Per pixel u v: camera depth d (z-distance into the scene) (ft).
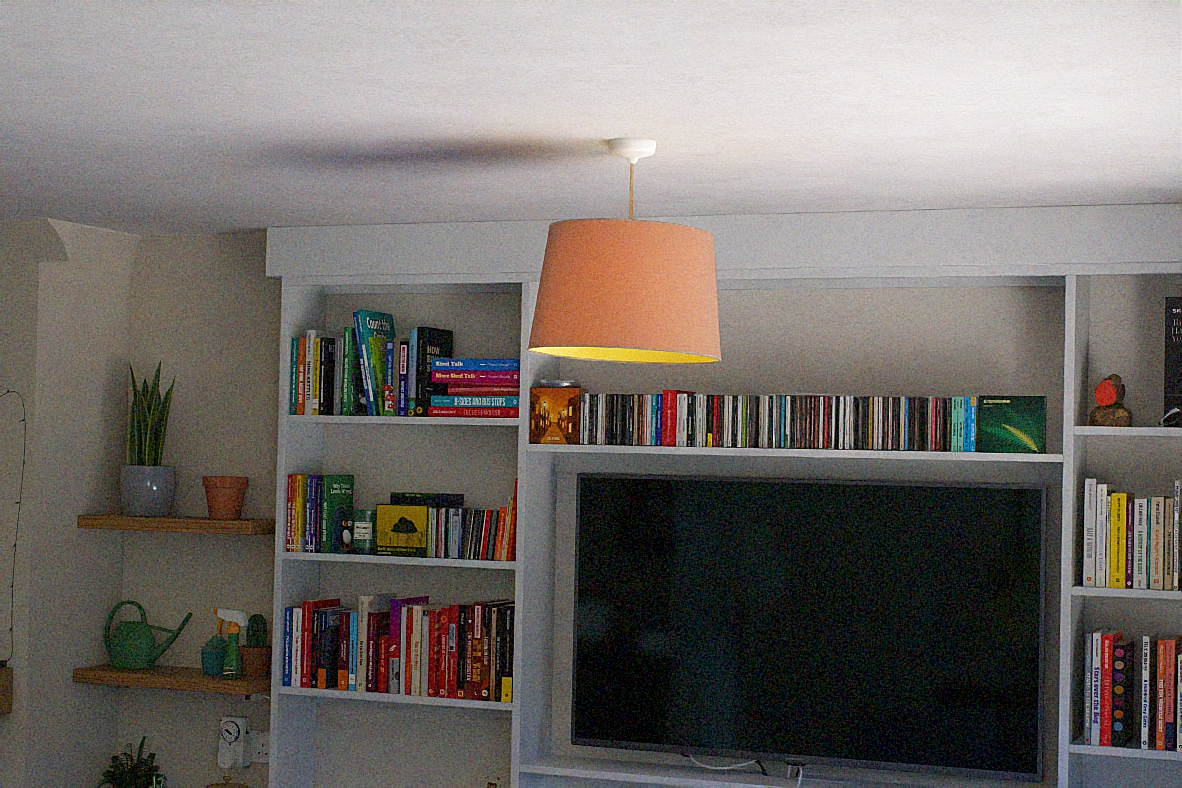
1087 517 14.558
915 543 15.252
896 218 15.054
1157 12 8.374
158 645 18.218
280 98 10.877
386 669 16.671
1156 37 8.858
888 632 15.307
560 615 16.731
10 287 17.353
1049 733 15.185
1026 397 14.720
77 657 17.784
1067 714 14.516
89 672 17.641
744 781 15.530
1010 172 13.017
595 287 11.550
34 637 17.232
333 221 16.627
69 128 12.063
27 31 9.262
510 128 11.706
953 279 15.525
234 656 17.220
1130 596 14.385
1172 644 14.306
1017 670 14.929
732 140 11.966
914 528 15.259
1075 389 14.637
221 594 17.986
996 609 15.004
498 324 17.040
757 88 10.279
